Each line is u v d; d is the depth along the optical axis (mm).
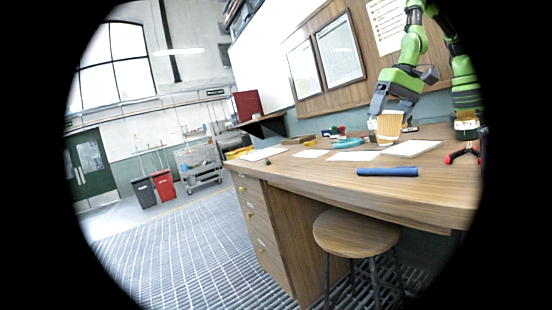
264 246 1029
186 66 6124
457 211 211
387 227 577
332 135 1012
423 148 448
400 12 704
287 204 882
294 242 897
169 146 5806
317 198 542
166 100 5788
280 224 858
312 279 953
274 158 879
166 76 5791
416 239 939
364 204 347
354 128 1116
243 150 4472
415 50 369
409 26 387
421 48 369
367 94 963
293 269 890
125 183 5105
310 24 1130
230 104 1913
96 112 4733
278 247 861
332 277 1035
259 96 1951
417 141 522
